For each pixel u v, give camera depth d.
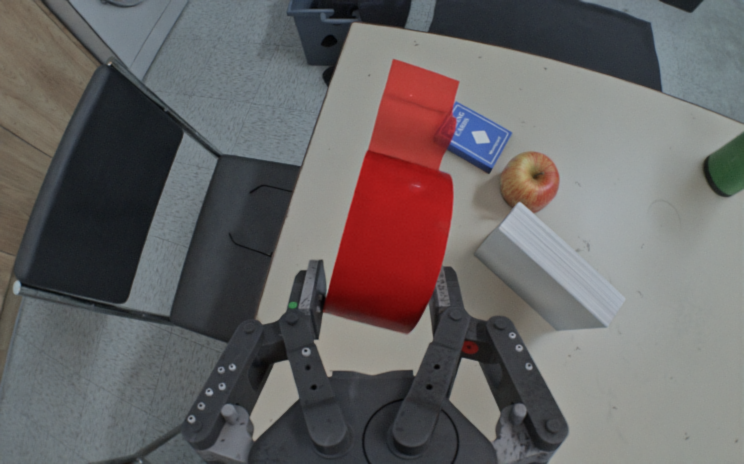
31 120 1.158
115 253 0.590
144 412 1.130
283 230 0.505
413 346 0.445
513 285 0.437
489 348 0.149
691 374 0.390
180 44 1.623
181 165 1.411
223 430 0.123
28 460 1.080
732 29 1.428
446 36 0.583
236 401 0.134
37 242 0.444
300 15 1.215
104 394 1.157
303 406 0.119
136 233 0.634
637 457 0.368
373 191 0.171
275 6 1.634
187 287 0.769
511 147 0.513
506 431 0.117
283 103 1.452
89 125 0.507
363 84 0.565
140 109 0.602
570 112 0.523
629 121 0.511
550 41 1.444
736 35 1.414
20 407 1.152
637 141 0.499
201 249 0.793
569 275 0.333
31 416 1.139
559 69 0.548
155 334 1.215
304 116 1.424
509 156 0.509
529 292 0.411
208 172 1.389
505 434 0.116
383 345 0.449
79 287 0.521
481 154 0.493
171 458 1.076
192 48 1.604
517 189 0.432
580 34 1.447
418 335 0.449
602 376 0.408
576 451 0.383
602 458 0.375
